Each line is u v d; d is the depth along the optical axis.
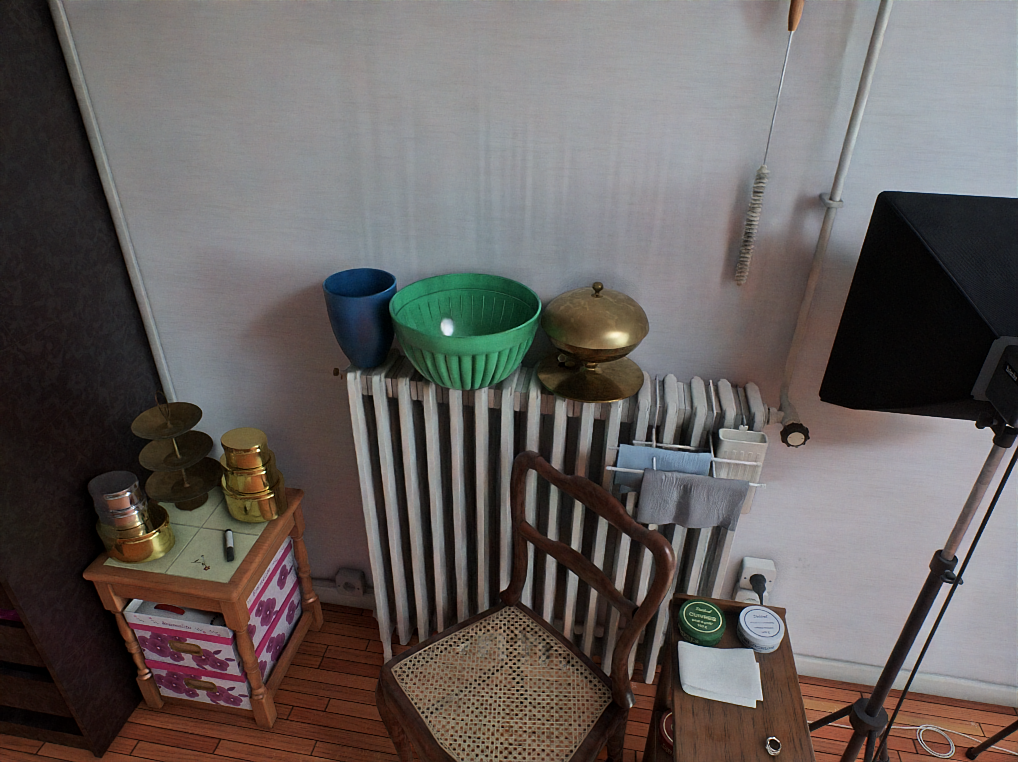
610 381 1.389
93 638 1.649
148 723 1.801
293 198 1.472
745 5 1.151
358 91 1.333
